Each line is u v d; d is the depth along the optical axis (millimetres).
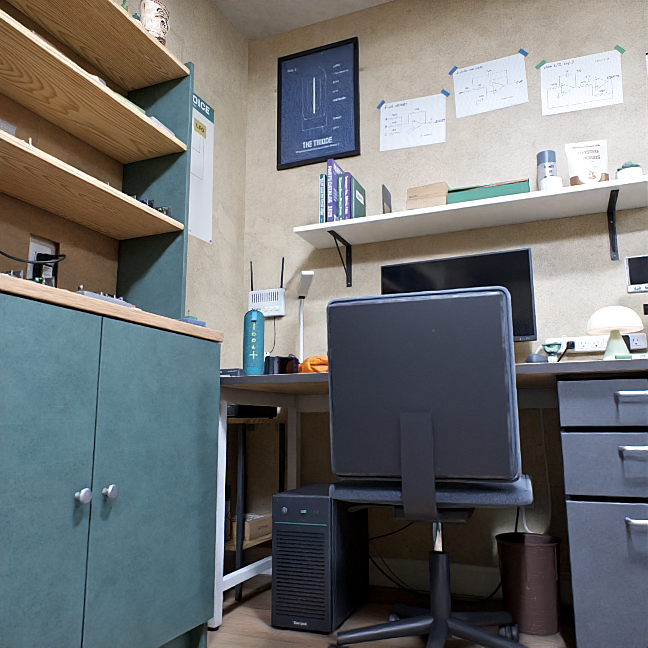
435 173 2342
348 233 2283
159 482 1370
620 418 1355
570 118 2171
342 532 1771
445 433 1258
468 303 1263
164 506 1381
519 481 1366
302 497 1724
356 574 1870
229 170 2564
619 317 1507
